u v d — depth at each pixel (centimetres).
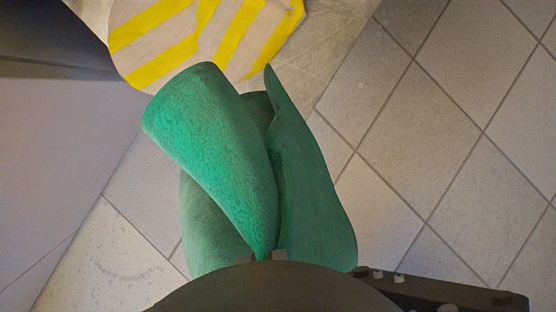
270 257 24.8
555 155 163.2
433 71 161.2
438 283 19.2
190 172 26.1
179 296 12.0
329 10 70.3
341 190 162.2
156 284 162.2
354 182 162.2
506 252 164.2
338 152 161.7
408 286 19.4
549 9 161.1
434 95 161.5
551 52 161.7
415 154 162.2
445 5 160.6
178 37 69.8
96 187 140.2
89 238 161.2
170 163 160.7
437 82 161.6
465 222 163.5
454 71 161.3
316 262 38.8
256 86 70.6
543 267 164.7
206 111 26.5
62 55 76.0
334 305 10.7
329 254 43.0
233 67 68.9
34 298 149.6
